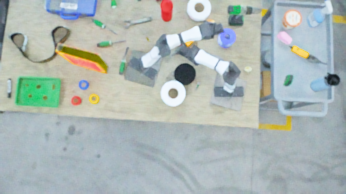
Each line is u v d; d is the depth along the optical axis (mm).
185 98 2066
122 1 2139
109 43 2074
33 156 2779
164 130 2832
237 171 2801
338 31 2983
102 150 2799
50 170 2767
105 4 2134
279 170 2809
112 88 2064
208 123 2049
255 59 2108
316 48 2144
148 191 2763
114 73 2076
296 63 2127
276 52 2134
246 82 2072
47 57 2080
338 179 2810
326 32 2158
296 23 2065
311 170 2815
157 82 2075
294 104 2621
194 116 2052
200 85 2078
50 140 2800
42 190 2744
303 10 2176
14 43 2047
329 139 2853
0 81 2054
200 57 1679
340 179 2810
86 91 2058
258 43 2122
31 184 2748
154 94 2065
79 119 2828
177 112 2053
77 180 2762
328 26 2136
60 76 2066
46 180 2756
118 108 2048
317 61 2087
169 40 1650
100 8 2129
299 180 2802
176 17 2133
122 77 2074
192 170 2794
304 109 2883
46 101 2040
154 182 2774
